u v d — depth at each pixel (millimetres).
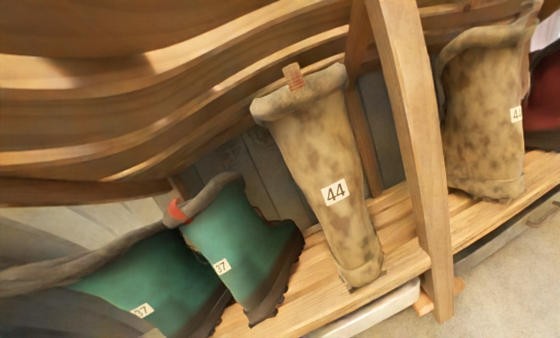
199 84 155
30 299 376
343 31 203
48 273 128
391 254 231
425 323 262
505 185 210
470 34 147
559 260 233
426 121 139
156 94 138
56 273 128
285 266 271
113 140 176
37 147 156
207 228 157
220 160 379
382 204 406
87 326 420
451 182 299
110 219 346
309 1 136
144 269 161
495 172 216
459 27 286
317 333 266
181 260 205
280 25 143
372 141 465
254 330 203
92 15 92
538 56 241
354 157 162
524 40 138
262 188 429
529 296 217
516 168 196
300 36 172
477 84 177
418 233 210
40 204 188
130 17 94
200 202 144
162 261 179
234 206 184
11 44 101
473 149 230
